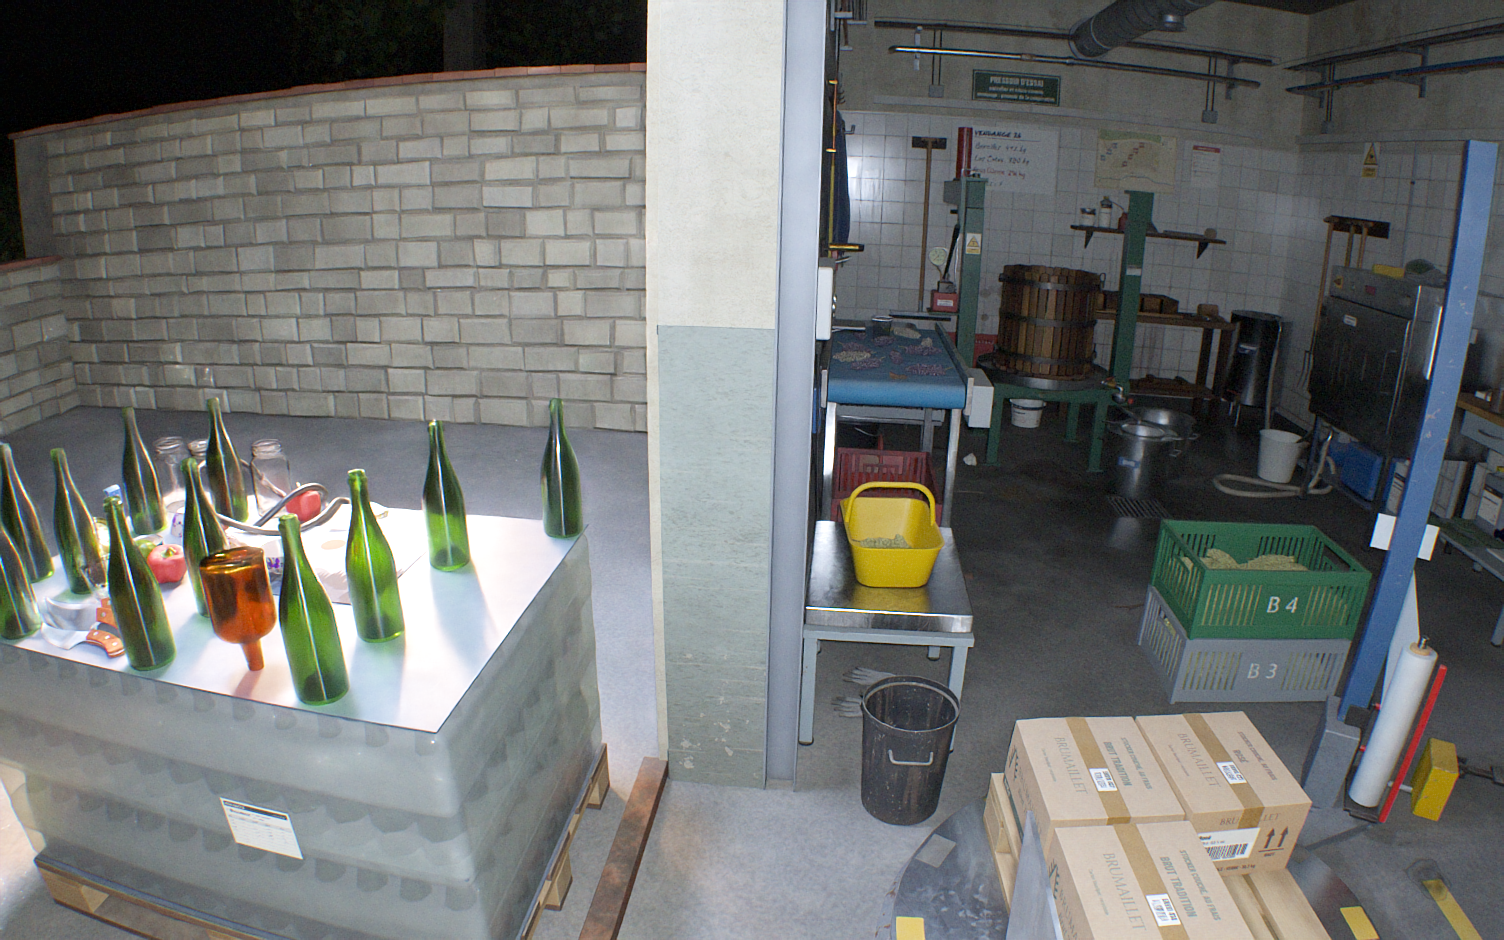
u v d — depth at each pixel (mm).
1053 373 4549
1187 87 5315
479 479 4296
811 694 2288
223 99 4627
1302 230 5340
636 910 1745
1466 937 1499
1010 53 5292
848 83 5563
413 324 5027
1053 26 5293
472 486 4198
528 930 1517
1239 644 2425
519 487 4206
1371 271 3749
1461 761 1899
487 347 5038
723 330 1789
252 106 4678
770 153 1663
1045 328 4485
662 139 1673
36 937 1390
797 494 1937
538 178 4689
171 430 4978
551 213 4739
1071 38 5180
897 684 2134
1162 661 2640
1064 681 2657
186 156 4799
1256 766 1600
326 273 4973
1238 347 5484
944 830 1912
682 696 2091
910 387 2726
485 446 4813
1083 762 1648
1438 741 1969
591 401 5093
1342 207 4796
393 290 4985
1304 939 1355
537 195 4725
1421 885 1680
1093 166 5566
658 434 1897
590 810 2052
